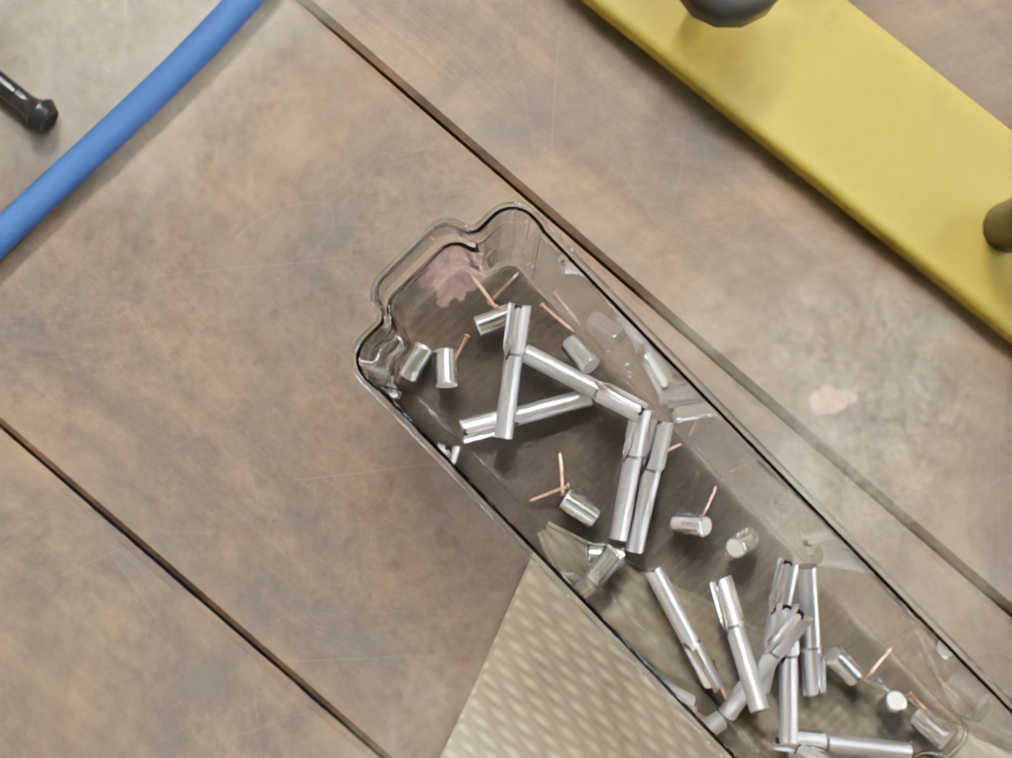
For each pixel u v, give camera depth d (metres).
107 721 0.620
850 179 0.615
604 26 0.632
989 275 0.614
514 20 0.632
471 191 0.630
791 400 0.627
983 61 0.633
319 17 0.637
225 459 0.625
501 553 0.624
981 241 0.614
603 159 0.630
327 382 0.626
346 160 0.630
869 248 0.630
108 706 0.621
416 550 0.624
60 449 0.624
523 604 0.621
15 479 0.624
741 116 0.617
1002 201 0.615
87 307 0.626
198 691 0.621
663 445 0.612
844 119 0.616
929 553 0.626
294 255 0.628
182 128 0.629
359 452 0.625
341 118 0.630
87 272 0.627
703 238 0.630
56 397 0.625
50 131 0.629
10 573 0.622
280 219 0.628
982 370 0.629
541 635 0.620
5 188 0.628
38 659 0.621
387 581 0.623
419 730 0.621
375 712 0.621
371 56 0.633
